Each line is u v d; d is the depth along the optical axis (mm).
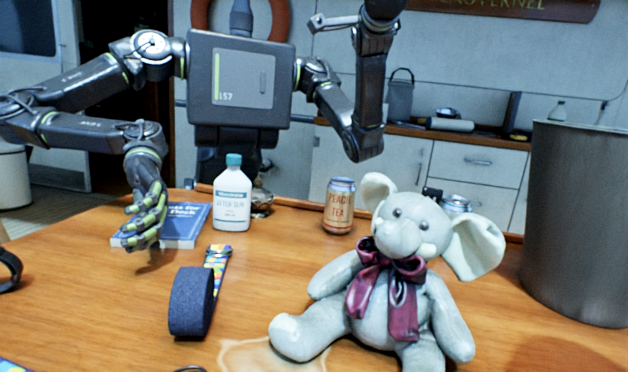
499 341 467
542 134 535
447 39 2087
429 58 2131
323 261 631
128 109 4119
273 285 539
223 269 558
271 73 926
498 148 1679
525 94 2096
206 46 848
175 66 868
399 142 1752
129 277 519
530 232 580
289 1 2193
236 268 576
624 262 485
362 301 399
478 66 2096
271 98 946
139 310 451
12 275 450
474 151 1700
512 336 480
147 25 4217
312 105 2335
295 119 2379
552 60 2020
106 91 781
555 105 2083
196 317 382
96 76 750
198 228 671
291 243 688
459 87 2149
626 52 1948
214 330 430
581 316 527
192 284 392
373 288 410
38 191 2726
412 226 400
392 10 495
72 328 408
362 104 691
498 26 2024
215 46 856
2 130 665
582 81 2021
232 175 685
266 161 2385
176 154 2606
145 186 553
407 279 398
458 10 2024
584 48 1978
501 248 400
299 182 2495
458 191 1763
